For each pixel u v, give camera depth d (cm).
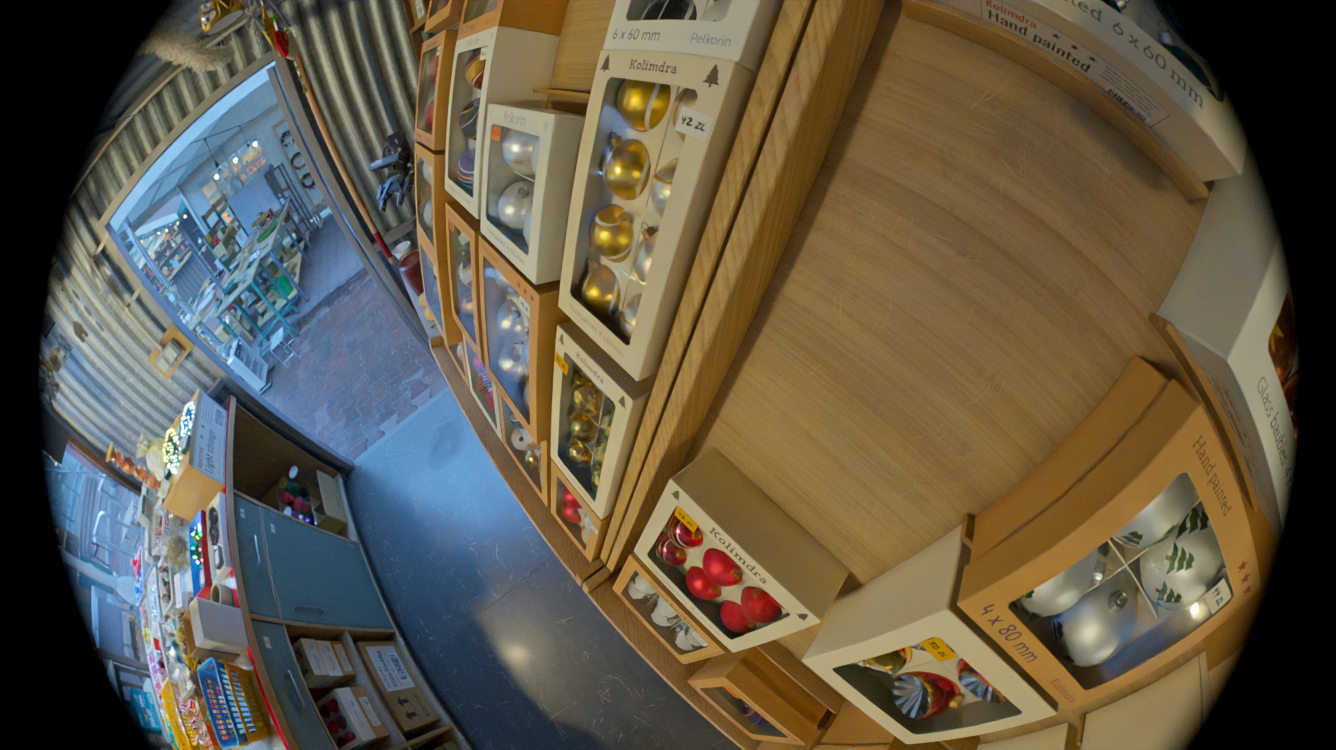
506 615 130.4
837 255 23.8
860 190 20.7
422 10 52.1
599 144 28.9
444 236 60.0
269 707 28.4
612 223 31.1
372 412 186.5
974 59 10.9
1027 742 15.1
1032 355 15.8
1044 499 14.0
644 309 29.6
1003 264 15.6
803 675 41.7
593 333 36.3
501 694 109.9
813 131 18.2
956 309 19.0
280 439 112.2
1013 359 16.9
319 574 90.1
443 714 94.1
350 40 52.9
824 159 21.4
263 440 103.5
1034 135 10.7
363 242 107.9
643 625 60.8
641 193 29.5
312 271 291.4
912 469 24.8
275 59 34.4
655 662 55.8
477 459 171.5
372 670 82.6
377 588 122.5
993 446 19.4
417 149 55.9
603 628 130.0
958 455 21.6
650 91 22.7
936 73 13.2
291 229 291.0
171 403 55.3
